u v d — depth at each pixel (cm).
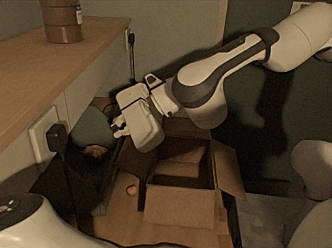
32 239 20.7
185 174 88.5
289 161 171.6
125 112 68.7
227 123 159.8
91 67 67.2
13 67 54.4
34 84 46.6
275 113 154.7
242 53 52.4
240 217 93.0
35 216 22.0
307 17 56.5
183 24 123.1
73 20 71.8
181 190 67.5
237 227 93.2
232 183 72.3
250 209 96.3
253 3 125.9
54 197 70.1
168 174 88.2
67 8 69.5
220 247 65.3
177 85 52.5
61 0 67.9
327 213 13.5
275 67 58.6
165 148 92.6
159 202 66.2
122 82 139.4
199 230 69.6
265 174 178.1
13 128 34.7
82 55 63.7
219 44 126.5
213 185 71.2
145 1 119.0
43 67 54.9
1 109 37.9
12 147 35.3
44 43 73.1
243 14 128.6
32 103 39.9
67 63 57.8
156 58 131.9
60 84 48.4
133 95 70.9
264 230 88.5
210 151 84.8
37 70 53.2
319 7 57.2
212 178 74.5
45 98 43.0
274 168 175.1
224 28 132.3
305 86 145.4
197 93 50.6
